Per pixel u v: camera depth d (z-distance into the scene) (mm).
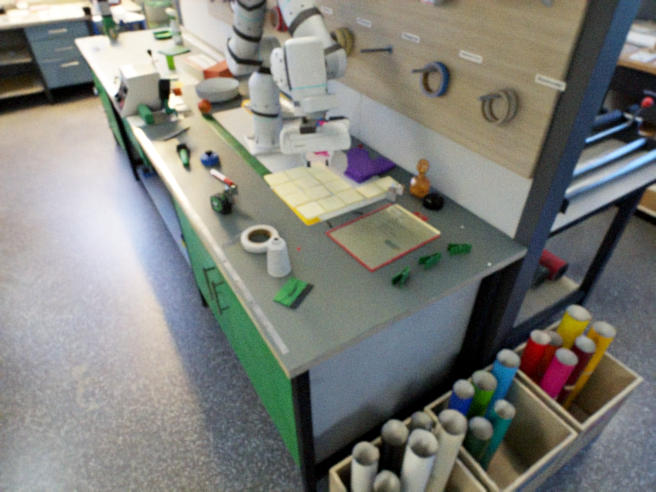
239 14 1458
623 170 1595
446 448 1195
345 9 1697
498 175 1362
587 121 1127
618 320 2259
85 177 3466
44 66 4456
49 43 4377
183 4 3512
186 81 2601
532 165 1217
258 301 1182
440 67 1333
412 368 1545
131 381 1999
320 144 1220
